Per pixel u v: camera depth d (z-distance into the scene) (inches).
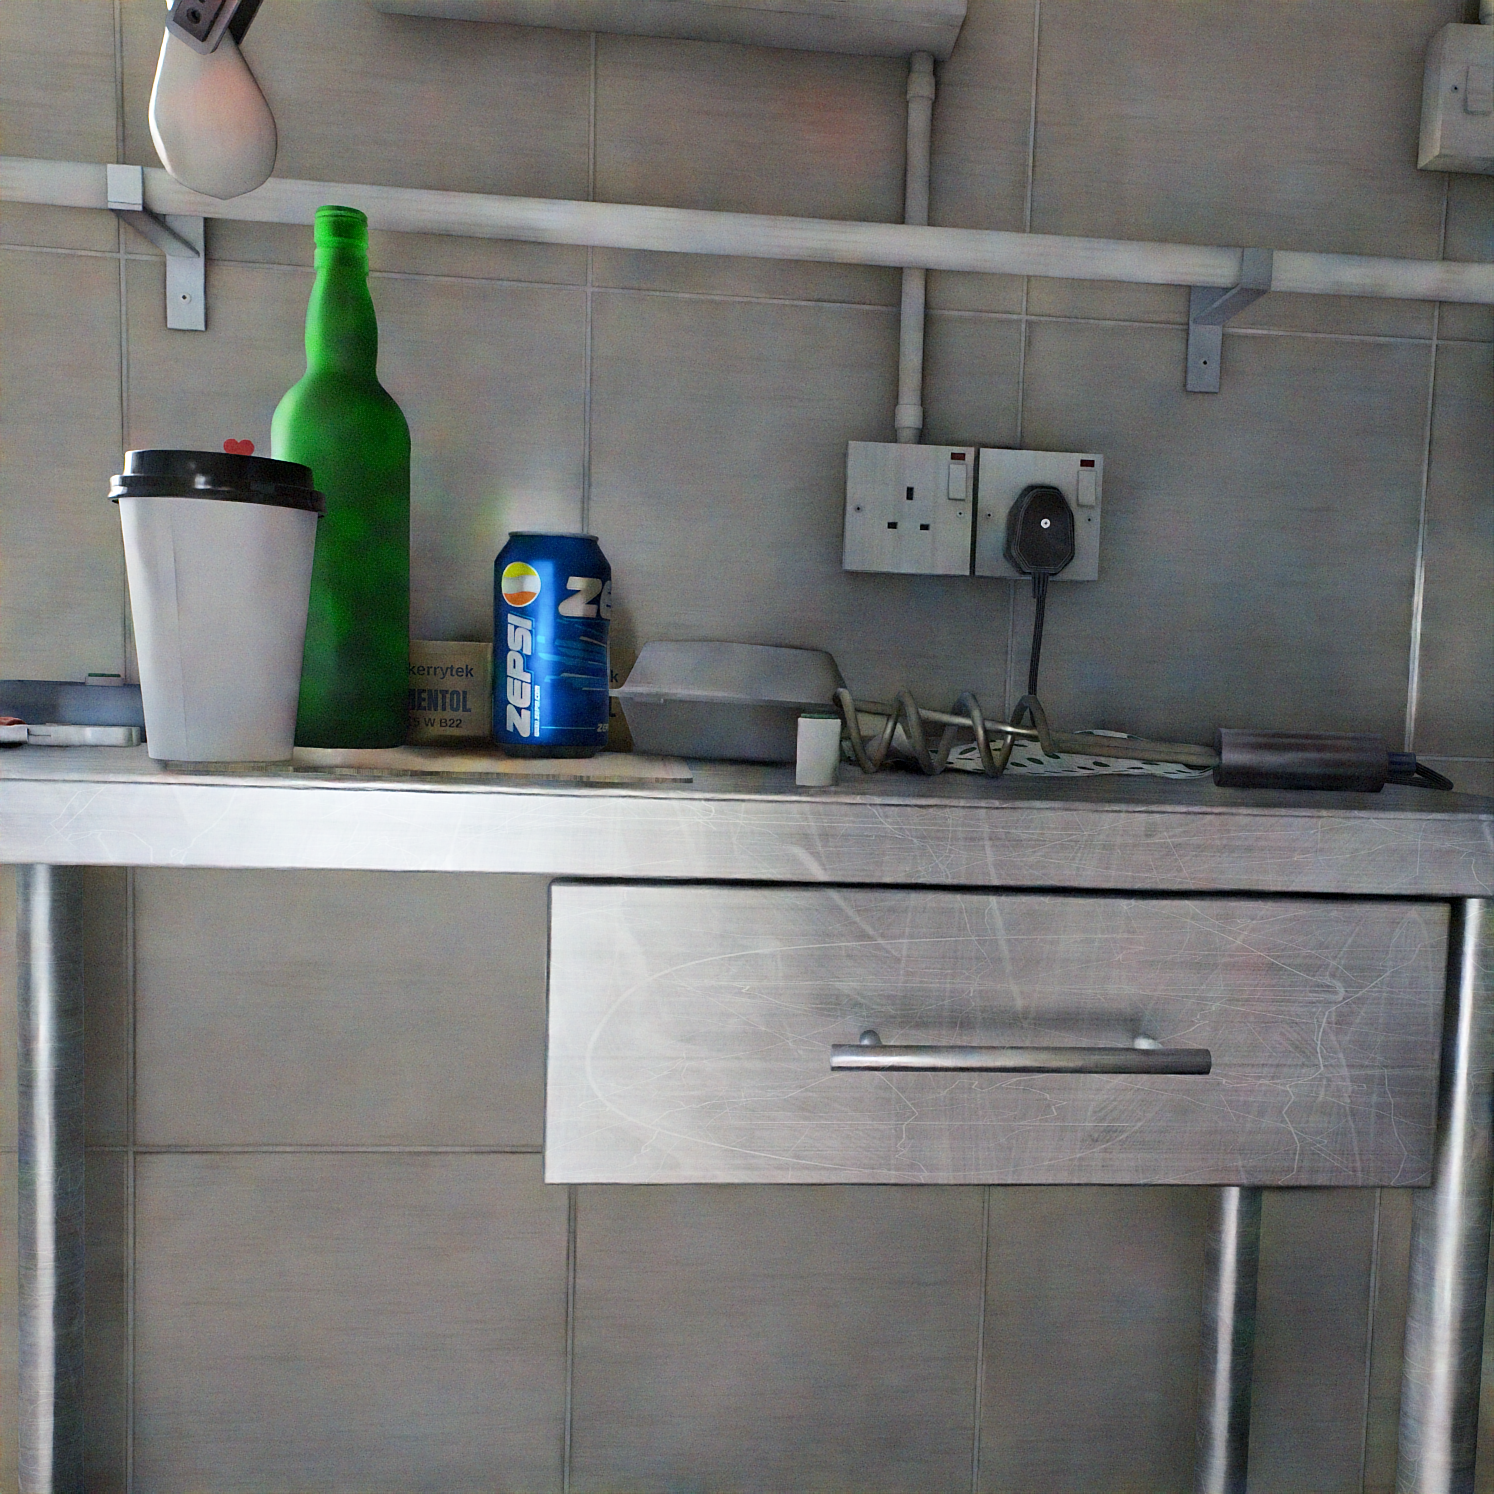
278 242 44.29
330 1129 46.70
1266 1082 31.34
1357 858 30.87
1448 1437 33.56
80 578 44.55
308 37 43.90
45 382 43.99
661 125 45.10
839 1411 49.18
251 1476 47.39
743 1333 48.62
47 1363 43.61
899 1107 30.58
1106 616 47.78
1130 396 47.25
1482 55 45.97
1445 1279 33.30
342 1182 46.89
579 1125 29.95
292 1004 46.25
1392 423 48.19
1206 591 48.04
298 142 44.11
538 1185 47.53
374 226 40.74
